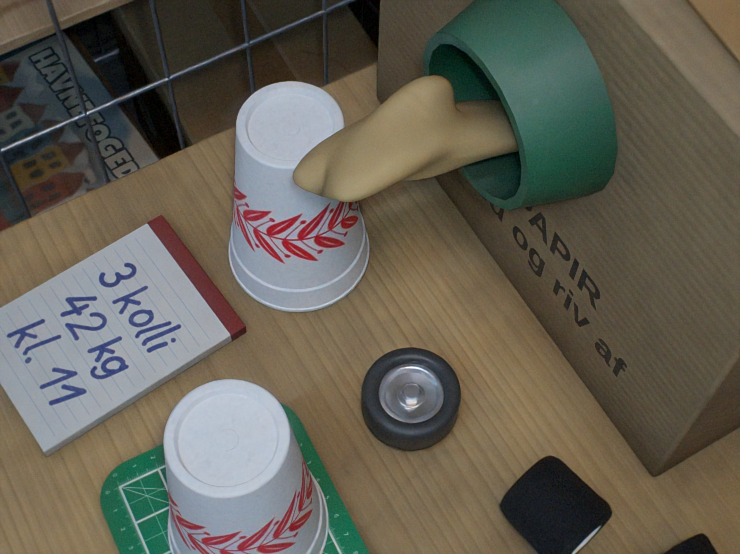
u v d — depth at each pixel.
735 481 0.725
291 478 0.592
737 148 0.490
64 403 0.734
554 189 0.593
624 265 0.629
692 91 0.501
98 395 0.737
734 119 0.488
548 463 0.681
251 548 0.617
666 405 0.660
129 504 0.708
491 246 0.790
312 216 0.698
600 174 0.592
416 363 0.717
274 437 0.580
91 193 0.820
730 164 0.500
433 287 0.788
